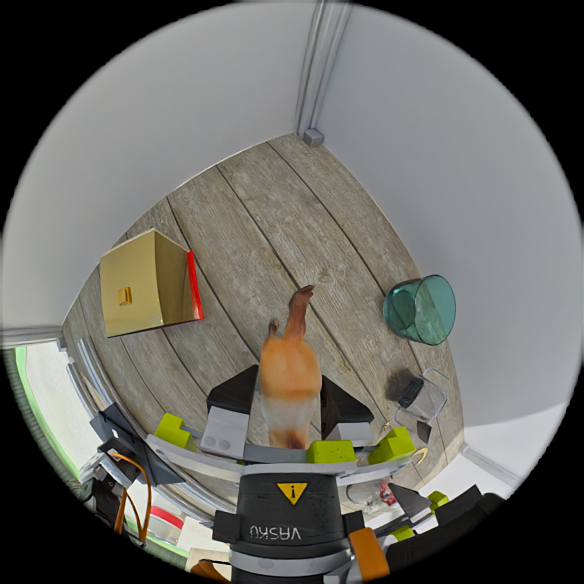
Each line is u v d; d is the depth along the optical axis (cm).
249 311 25.2
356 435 8.8
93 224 15.6
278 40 6.0
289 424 13.0
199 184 25.5
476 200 11.5
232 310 25.0
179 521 47.9
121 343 22.5
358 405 11.2
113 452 12.6
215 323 24.7
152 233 14.7
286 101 19.0
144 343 23.2
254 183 26.4
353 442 8.5
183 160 20.5
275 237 26.2
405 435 8.5
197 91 10.3
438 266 23.2
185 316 19.6
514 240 8.7
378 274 27.4
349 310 26.6
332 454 7.0
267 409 13.5
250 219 26.0
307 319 25.9
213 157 24.1
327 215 27.1
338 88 14.6
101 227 17.6
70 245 13.2
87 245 17.1
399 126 13.7
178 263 20.2
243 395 10.3
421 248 24.8
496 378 16.2
